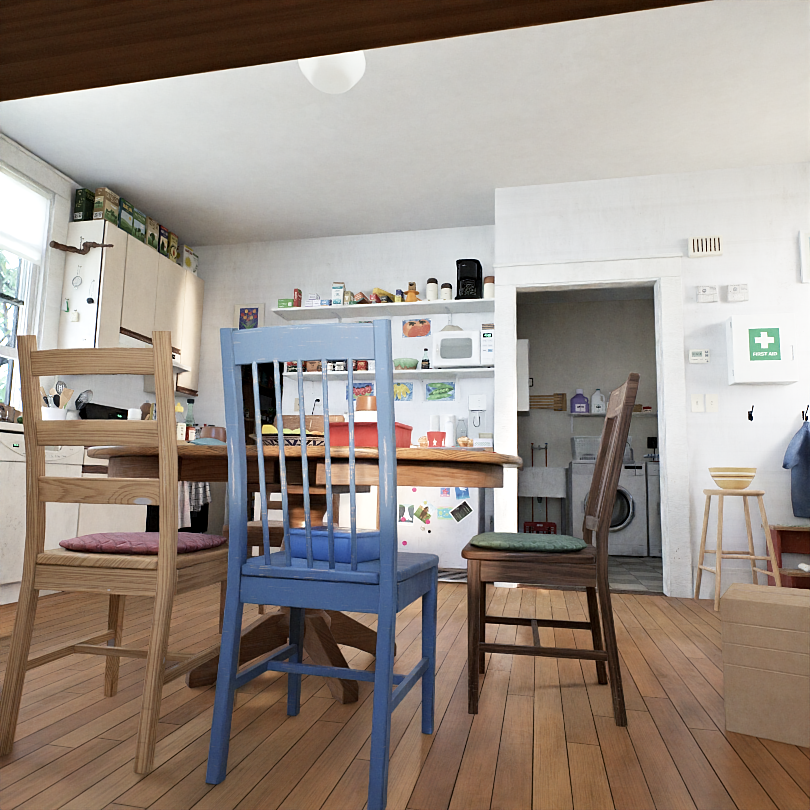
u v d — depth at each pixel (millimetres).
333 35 175
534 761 1457
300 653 1738
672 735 1629
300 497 2127
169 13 168
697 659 2367
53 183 4149
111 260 4256
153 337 1433
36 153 3990
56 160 4072
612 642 1713
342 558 1458
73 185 4356
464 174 4143
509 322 4168
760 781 1381
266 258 5347
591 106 3376
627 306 6796
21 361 1506
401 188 4357
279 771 1380
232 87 3278
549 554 1767
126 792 1273
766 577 3639
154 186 4405
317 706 1785
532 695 1919
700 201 4007
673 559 3761
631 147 3773
